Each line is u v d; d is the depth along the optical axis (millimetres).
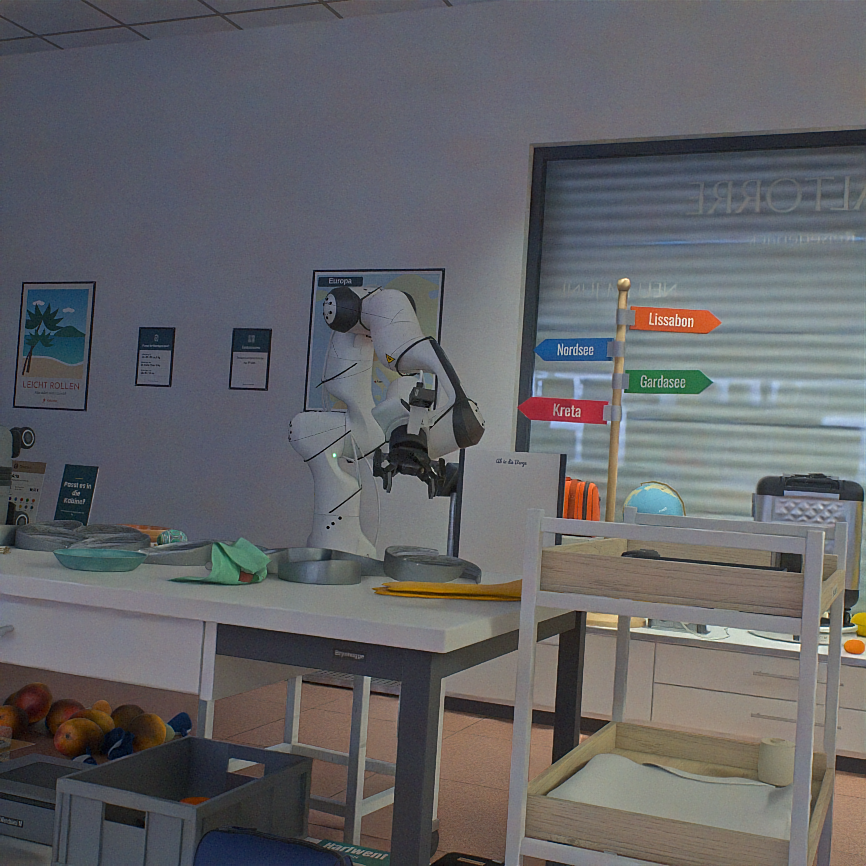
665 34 5028
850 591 4088
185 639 1561
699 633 4116
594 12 5164
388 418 2188
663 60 5025
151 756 2233
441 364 2357
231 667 1584
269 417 5726
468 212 5356
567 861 1460
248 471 5758
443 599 1682
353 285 5572
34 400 6328
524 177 5254
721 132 4907
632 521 2013
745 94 4875
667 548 1973
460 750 3785
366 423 2660
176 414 5951
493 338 5271
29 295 6384
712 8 4951
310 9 5602
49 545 2025
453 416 2281
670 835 1429
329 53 5703
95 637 1622
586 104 5155
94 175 6253
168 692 4399
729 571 1418
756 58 4865
